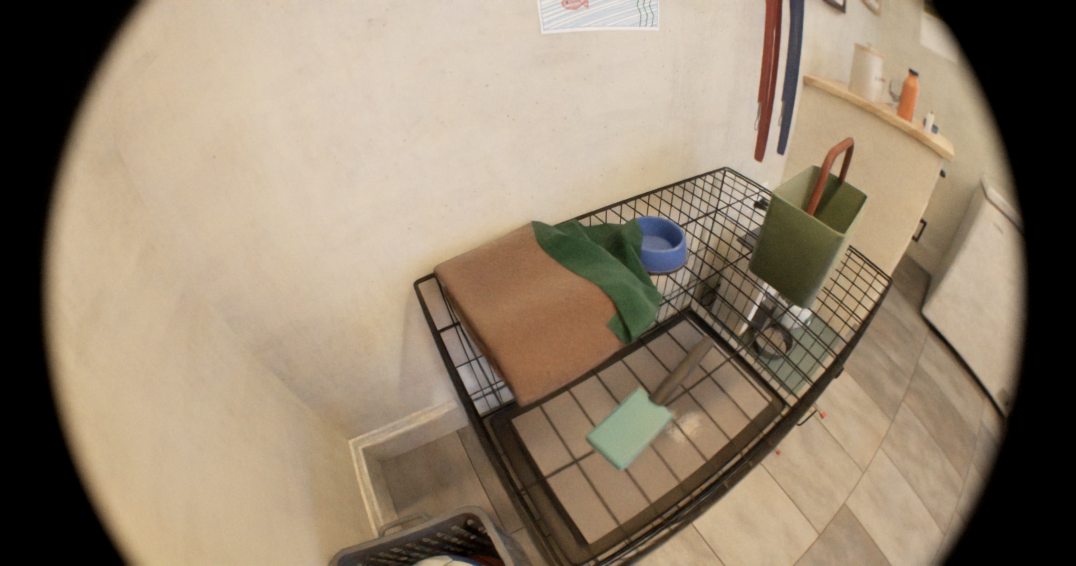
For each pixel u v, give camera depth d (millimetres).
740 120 841
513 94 538
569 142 652
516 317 473
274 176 424
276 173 423
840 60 899
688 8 545
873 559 492
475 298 526
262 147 387
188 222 370
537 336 455
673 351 1140
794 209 449
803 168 1052
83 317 147
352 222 542
